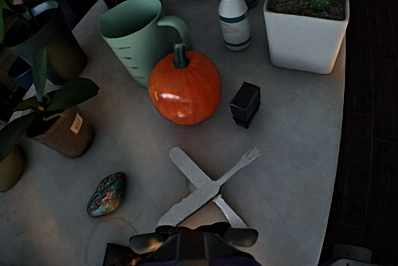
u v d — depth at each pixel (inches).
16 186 18.83
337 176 41.85
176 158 16.19
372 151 42.36
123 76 22.04
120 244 14.92
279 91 17.93
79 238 15.59
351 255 30.70
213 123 17.78
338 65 17.99
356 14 59.78
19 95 73.04
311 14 14.51
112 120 19.85
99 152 18.62
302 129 16.17
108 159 18.15
